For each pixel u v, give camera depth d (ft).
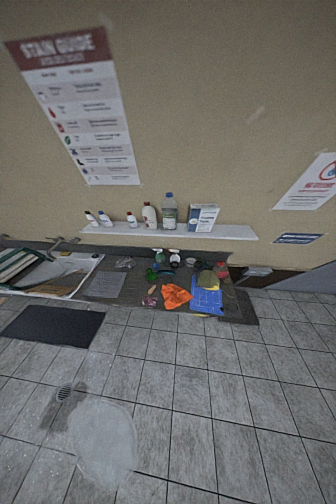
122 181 1.963
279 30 0.870
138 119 1.335
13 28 0.968
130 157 1.658
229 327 4.601
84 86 1.178
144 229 2.457
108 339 4.424
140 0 0.835
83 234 3.431
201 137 1.407
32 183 2.177
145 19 0.886
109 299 3.028
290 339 4.263
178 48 0.967
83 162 1.778
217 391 3.409
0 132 1.572
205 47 0.952
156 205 2.302
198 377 3.627
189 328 4.615
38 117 1.408
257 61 0.978
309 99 1.106
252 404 3.220
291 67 0.984
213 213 1.929
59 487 2.495
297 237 2.631
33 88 1.223
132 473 2.581
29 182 2.166
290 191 1.818
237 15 0.843
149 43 0.962
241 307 4.939
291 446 2.758
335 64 0.955
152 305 2.826
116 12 0.876
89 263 4.378
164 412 3.165
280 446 2.762
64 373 3.779
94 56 1.035
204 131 1.361
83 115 1.353
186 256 3.830
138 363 3.904
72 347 4.275
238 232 2.269
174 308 2.794
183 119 1.298
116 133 1.456
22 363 3.988
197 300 2.912
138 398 3.355
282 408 3.157
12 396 3.452
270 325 4.611
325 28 0.849
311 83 1.036
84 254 4.354
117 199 2.279
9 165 1.937
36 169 1.946
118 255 4.283
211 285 3.018
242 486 2.450
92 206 2.495
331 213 2.058
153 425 3.021
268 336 4.349
